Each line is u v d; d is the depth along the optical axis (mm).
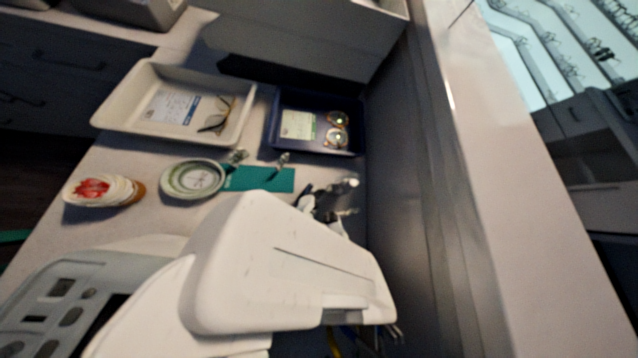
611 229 776
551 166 161
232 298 50
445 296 150
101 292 119
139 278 127
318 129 359
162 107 294
